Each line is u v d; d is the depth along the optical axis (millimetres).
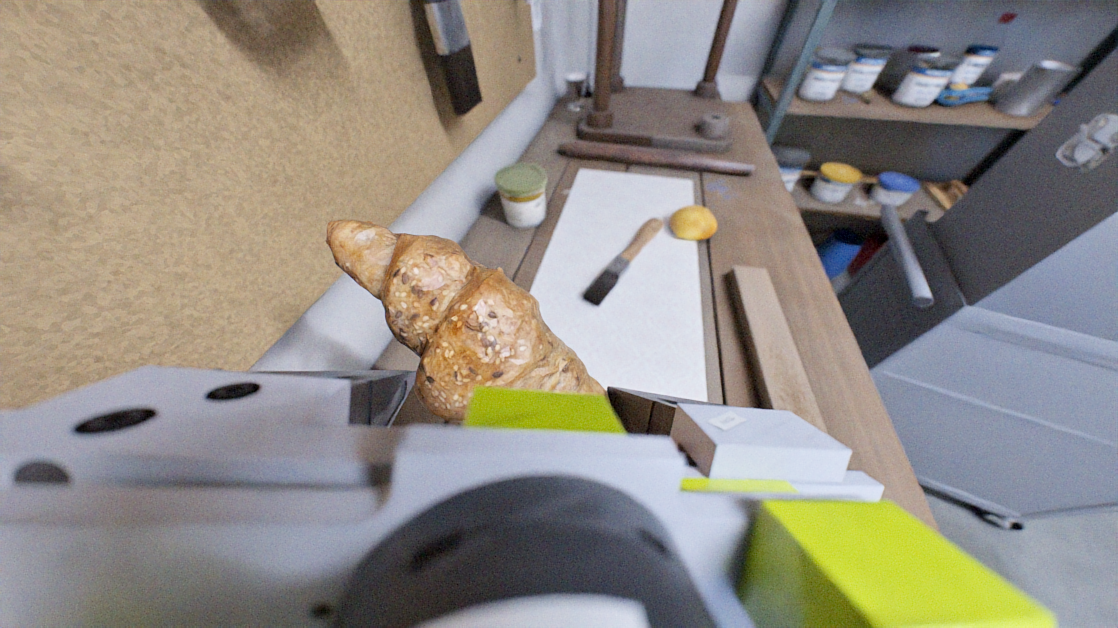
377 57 276
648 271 470
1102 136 453
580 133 771
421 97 337
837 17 1084
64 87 131
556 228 541
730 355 378
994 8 995
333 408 73
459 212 517
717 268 476
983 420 713
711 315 418
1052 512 814
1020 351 579
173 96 161
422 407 340
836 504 57
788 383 330
